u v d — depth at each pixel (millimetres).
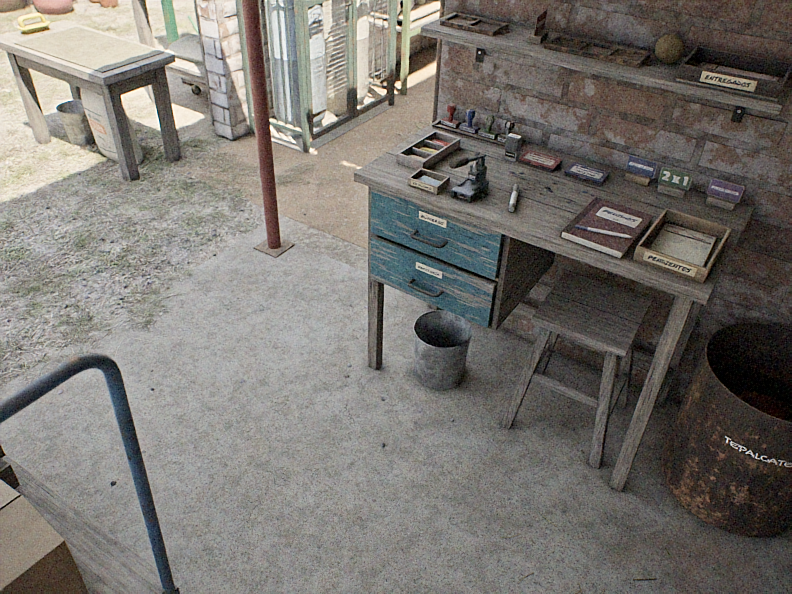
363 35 3957
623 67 1713
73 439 2139
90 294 2724
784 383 2046
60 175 3486
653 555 1881
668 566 1857
